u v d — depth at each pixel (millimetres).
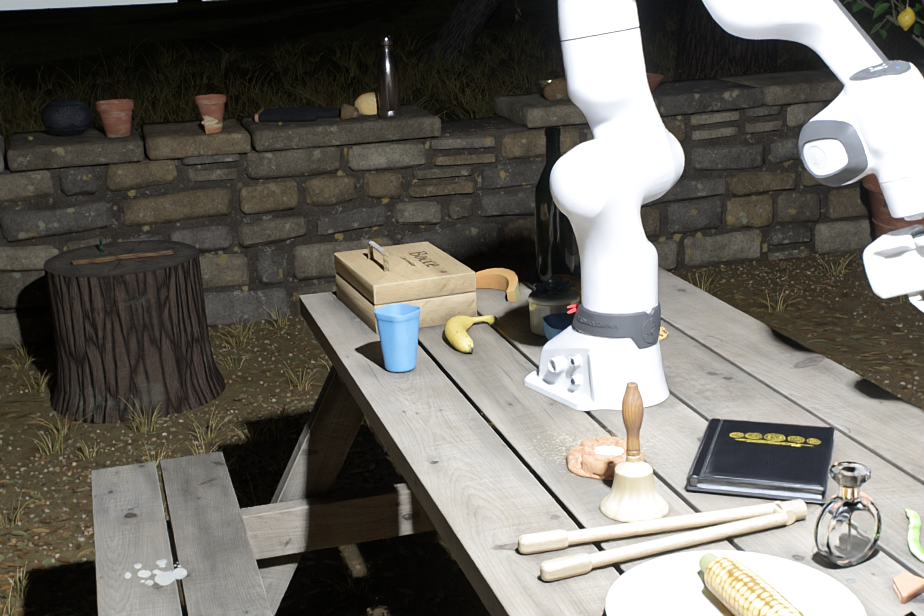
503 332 2326
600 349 1930
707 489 1650
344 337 2337
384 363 2148
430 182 5124
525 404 1977
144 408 4117
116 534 2316
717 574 1372
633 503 1586
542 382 2039
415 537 3239
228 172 4903
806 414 1894
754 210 5526
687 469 1725
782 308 4911
